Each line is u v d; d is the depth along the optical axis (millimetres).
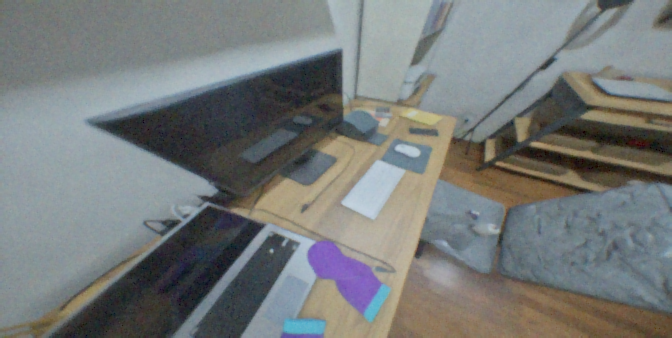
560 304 834
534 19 960
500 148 1442
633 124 794
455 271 941
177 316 310
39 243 308
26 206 275
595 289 369
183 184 475
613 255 380
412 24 687
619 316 799
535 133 1036
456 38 1175
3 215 262
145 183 397
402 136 801
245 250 418
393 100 1034
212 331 320
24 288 321
